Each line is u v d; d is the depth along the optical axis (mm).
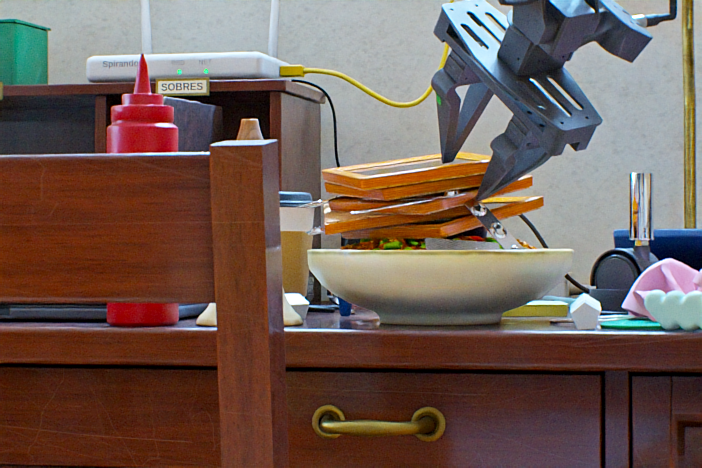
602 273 1440
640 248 1429
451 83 1291
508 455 1267
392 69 1897
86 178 991
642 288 1342
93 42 1971
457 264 1272
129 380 1330
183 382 1320
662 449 1243
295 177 1776
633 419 1248
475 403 1272
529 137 1247
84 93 1760
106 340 1311
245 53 1755
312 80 1916
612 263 1434
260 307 963
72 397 1340
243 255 961
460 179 1314
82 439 1338
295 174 1776
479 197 1311
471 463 1273
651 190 1429
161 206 981
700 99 1826
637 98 1840
